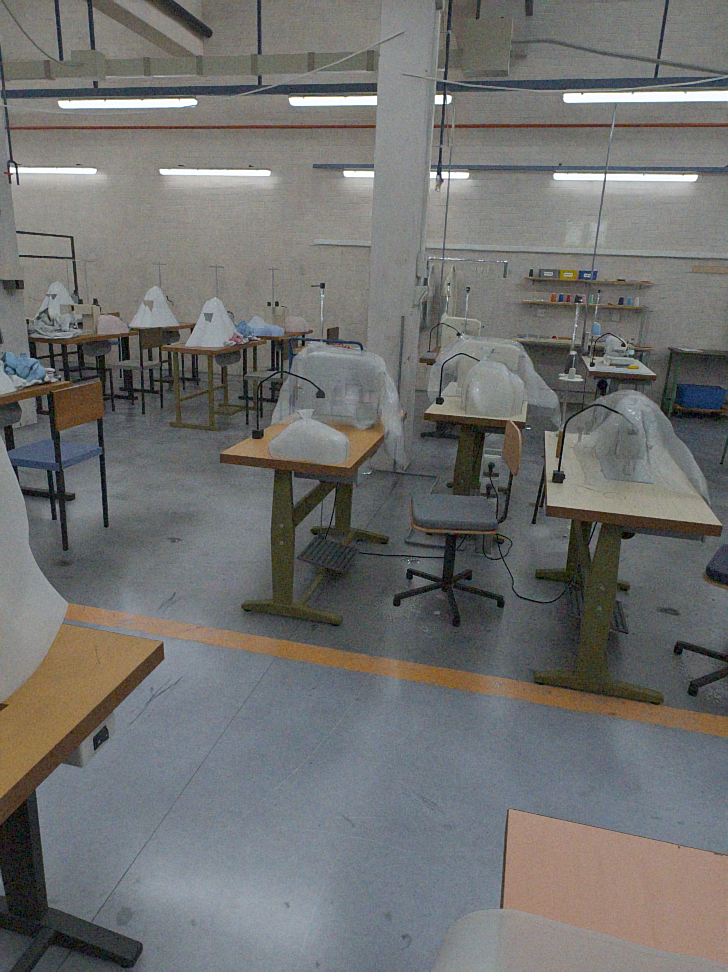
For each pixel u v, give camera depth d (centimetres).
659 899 82.5
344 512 383.3
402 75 439.4
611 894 82.9
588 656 248.3
